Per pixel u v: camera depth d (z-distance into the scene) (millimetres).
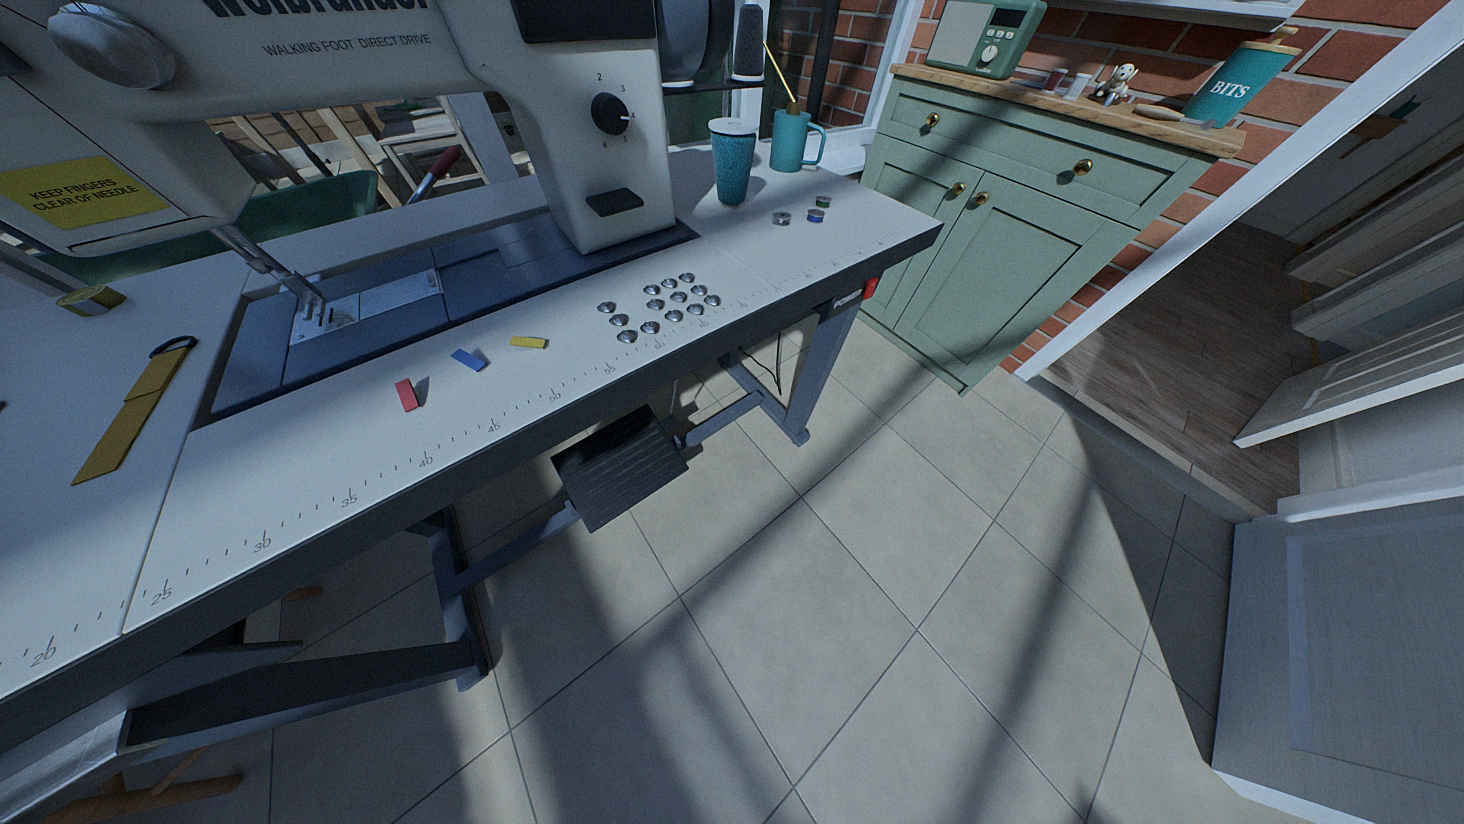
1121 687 690
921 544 885
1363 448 966
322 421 221
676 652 719
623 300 318
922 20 970
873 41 1107
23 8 115
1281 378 1382
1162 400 1256
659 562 836
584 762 598
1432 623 514
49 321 275
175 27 140
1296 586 707
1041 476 1024
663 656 713
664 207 377
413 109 2069
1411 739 452
